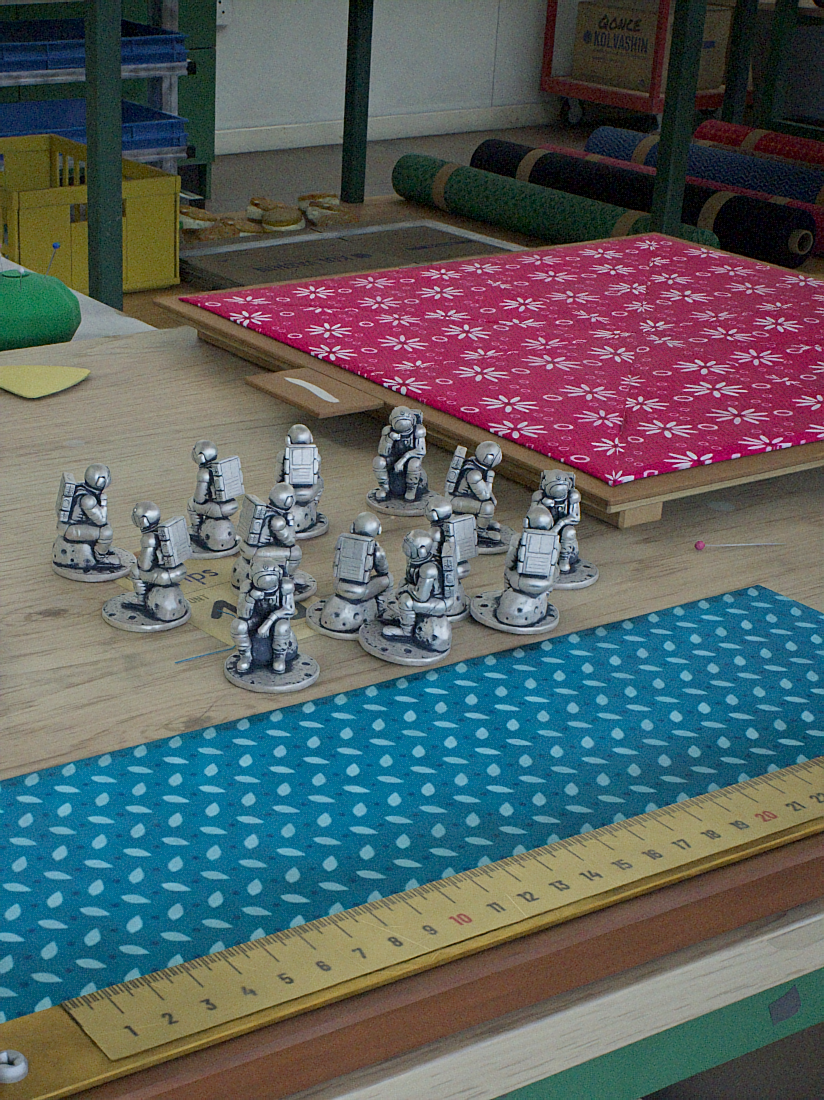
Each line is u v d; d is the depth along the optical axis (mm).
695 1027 496
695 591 678
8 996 445
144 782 541
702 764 556
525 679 607
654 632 642
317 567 693
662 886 464
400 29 6104
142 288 3397
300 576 666
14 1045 399
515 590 639
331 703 589
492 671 612
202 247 3547
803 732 576
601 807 532
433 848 510
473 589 676
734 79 4597
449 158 5944
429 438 823
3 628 640
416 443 745
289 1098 414
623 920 452
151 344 963
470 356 872
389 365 855
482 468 705
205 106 5166
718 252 1081
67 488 666
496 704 590
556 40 6443
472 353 876
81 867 498
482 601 653
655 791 540
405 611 617
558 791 540
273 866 500
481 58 6311
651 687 603
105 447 814
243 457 804
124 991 417
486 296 974
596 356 877
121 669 611
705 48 6134
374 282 997
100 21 2653
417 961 430
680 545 718
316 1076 415
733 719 583
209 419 851
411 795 536
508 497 764
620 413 796
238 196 5355
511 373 847
